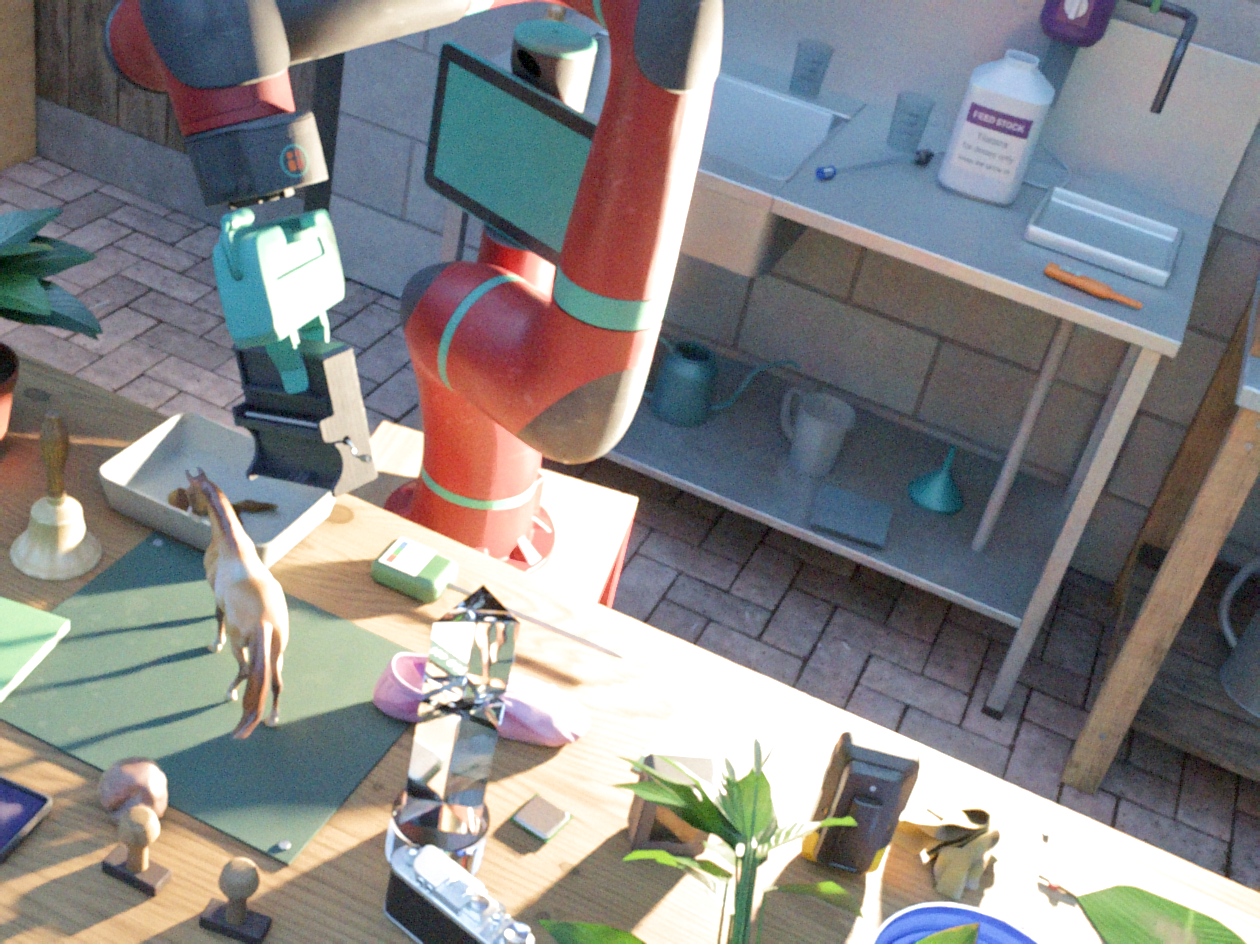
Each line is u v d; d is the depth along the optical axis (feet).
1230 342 10.157
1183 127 9.780
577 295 4.723
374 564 5.040
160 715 4.410
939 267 8.674
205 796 4.202
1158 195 10.027
